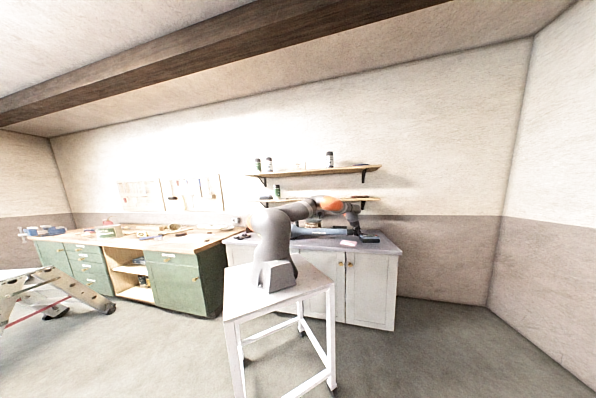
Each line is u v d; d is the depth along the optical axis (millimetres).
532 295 1010
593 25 764
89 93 1254
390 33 957
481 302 1335
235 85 1372
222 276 1361
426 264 1390
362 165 1197
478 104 1118
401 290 1485
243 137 1609
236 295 602
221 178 1763
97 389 826
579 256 811
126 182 2036
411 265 1422
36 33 903
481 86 1097
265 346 1036
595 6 757
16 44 963
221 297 1348
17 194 2172
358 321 1087
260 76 1276
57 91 1248
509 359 917
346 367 898
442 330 1119
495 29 950
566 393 760
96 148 2183
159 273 1256
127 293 1515
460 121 1159
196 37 887
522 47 1016
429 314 1267
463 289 1352
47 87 1269
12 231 2136
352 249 984
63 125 2019
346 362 925
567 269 854
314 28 807
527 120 1033
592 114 768
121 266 1527
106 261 1446
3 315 881
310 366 909
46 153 2388
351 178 1419
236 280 708
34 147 2294
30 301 1197
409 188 1319
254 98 1509
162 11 813
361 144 1350
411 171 1293
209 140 1714
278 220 618
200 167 1807
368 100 1279
